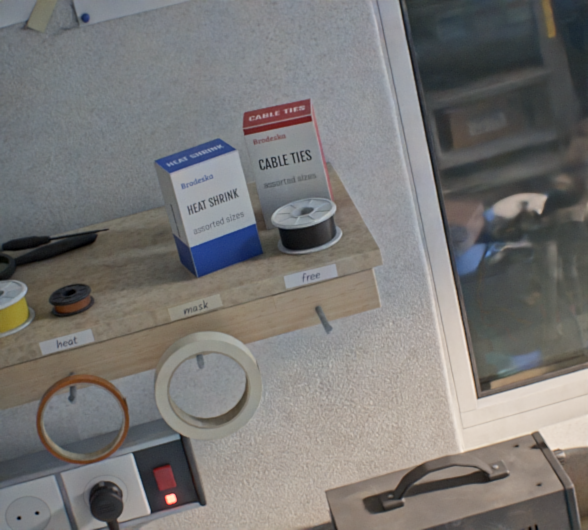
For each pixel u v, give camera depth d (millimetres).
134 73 1642
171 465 1772
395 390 1836
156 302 1476
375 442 1858
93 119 1654
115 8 1611
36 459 1773
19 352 1458
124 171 1681
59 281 1573
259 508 1867
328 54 1668
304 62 1667
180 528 1860
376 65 1681
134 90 1649
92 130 1658
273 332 1495
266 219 1572
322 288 1485
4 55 1613
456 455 1779
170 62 1644
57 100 1640
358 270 1482
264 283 1472
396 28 1749
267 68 1663
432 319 1809
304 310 1491
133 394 1783
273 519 1876
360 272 1486
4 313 1478
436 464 1766
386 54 1758
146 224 1662
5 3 1591
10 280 1520
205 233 1493
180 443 1763
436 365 1832
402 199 1745
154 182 1691
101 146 1666
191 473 1778
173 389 1789
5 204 1673
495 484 1769
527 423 1972
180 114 1667
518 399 1956
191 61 1647
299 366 1804
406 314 1800
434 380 1839
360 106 1696
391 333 1807
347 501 1803
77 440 1794
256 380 1457
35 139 1652
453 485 1785
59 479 1766
